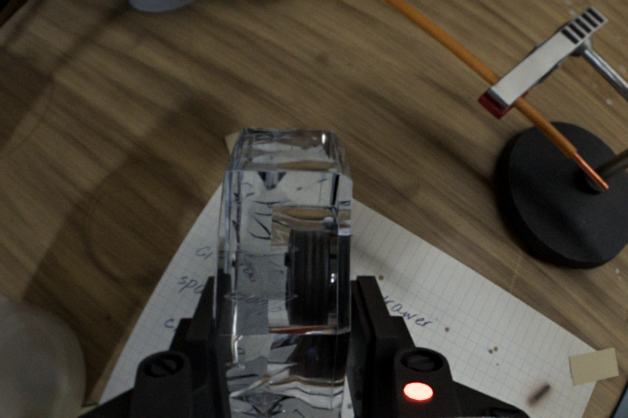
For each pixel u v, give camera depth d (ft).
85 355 0.567
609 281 0.863
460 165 0.777
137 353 0.594
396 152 0.741
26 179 0.527
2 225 0.512
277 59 0.678
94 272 0.575
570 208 0.770
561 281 0.827
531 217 0.765
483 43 0.809
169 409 0.265
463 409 0.347
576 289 0.837
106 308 0.581
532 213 0.765
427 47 0.770
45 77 0.527
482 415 0.344
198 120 0.633
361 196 0.719
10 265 0.520
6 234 0.516
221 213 0.351
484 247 0.782
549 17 0.870
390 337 0.366
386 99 0.739
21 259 0.528
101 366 0.576
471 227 0.777
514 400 0.782
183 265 0.622
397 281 0.728
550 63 0.480
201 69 0.633
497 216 0.793
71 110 0.553
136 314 0.598
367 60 0.731
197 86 0.632
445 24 0.785
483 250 0.781
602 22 0.479
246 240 0.357
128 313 0.594
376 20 0.739
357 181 0.717
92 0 0.548
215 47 0.641
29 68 0.512
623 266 0.877
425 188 0.754
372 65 0.733
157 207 0.612
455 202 0.770
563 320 0.824
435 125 0.766
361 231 0.713
